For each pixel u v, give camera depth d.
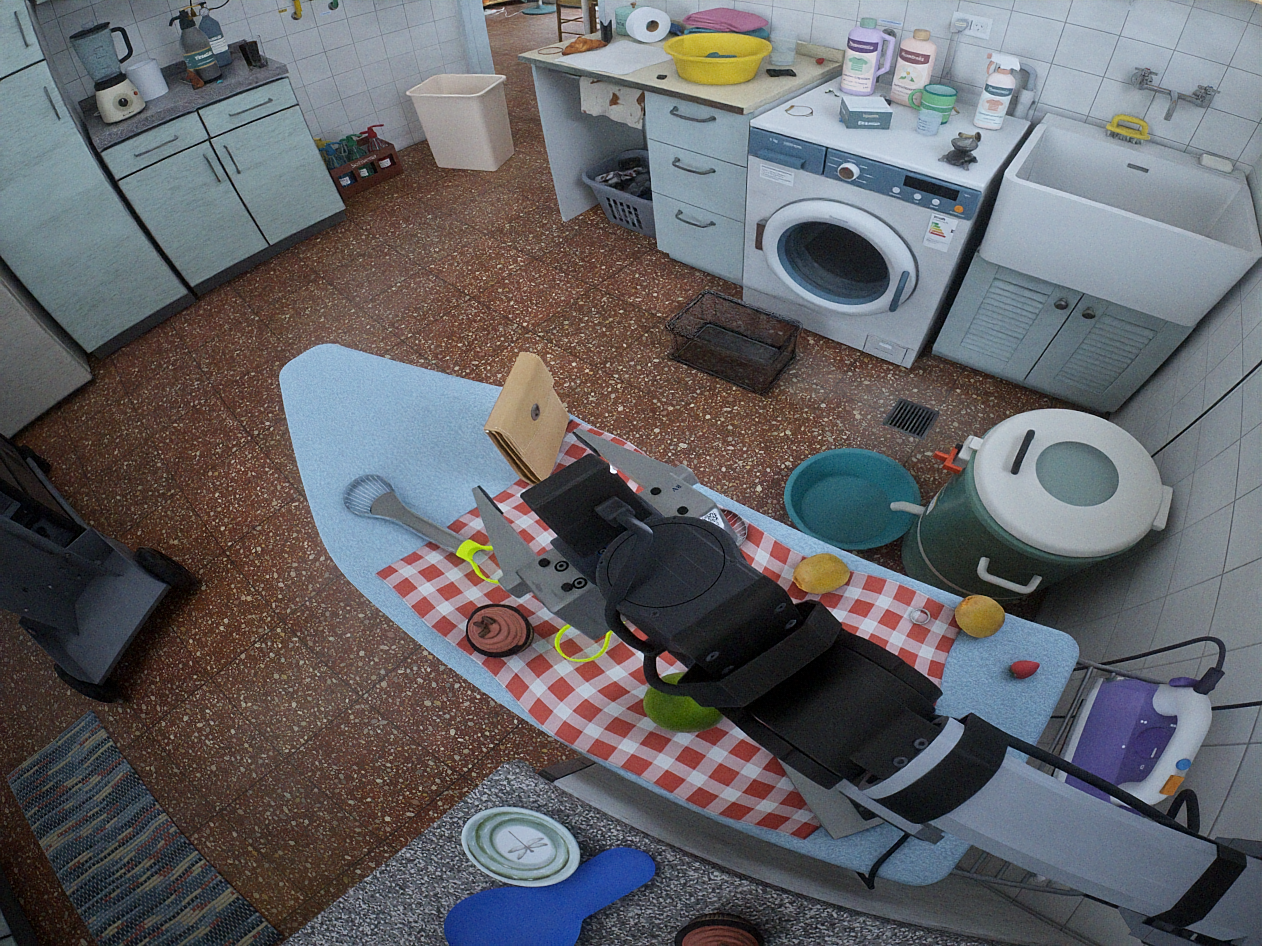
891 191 1.427
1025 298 1.517
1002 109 1.522
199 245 1.650
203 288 1.758
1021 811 0.128
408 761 0.664
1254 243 1.128
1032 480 0.873
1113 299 1.331
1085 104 1.605
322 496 0.535
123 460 1.095
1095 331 1.462
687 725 0.349
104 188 1.245
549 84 1.972
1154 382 1.449
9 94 0.845
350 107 2.470
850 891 0.246
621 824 0.267
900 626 0.492
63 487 0.923
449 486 0.584
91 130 1.218
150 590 0.732
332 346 0.737
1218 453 0.863
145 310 1.486
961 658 0.460
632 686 0.415
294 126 1.838
